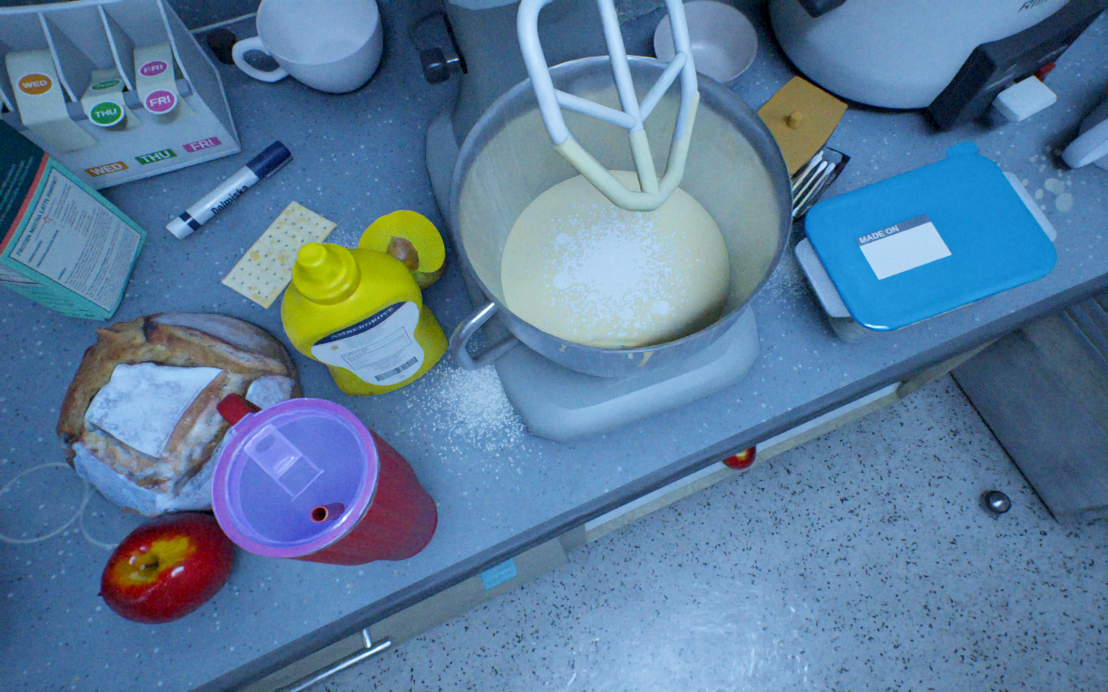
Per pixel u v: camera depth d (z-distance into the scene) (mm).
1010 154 682
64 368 613
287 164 685
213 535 518
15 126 592
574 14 481
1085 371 1219
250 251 647
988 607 1395
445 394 602
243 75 722
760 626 1382
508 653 1367
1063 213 659
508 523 563
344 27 723
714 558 1426
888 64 623
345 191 675
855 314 545
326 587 548
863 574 1415
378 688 1349
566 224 551
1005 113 638
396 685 1351
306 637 536
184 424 523
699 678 1350
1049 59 639
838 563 1422
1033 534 1442
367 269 473
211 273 644
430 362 596
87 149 629
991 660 1363
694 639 1374
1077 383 1245
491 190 511
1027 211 575
